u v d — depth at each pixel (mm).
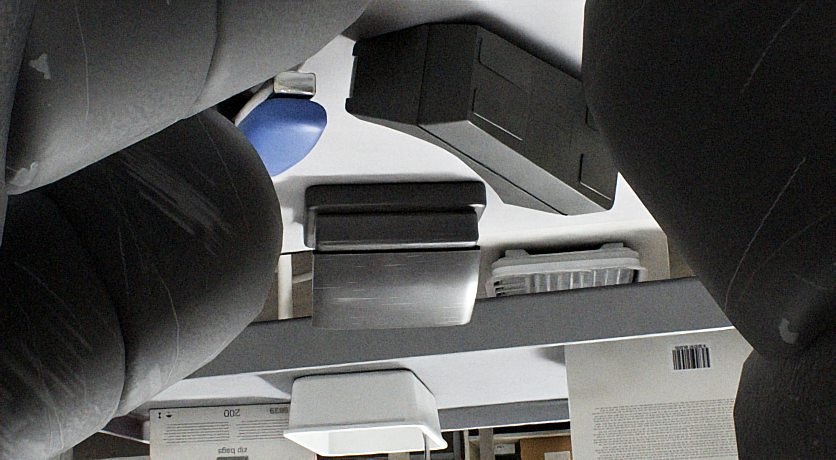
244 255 101
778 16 79
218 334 102
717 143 80
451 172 935
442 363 1311
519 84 716
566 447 5913
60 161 72
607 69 87
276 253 106
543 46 738
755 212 79
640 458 1200
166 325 97
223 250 99
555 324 1128
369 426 1303
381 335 1161
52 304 91
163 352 98
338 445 1488
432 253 962
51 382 91
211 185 99
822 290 77
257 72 80
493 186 781
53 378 91
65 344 91
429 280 976
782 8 79
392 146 879
